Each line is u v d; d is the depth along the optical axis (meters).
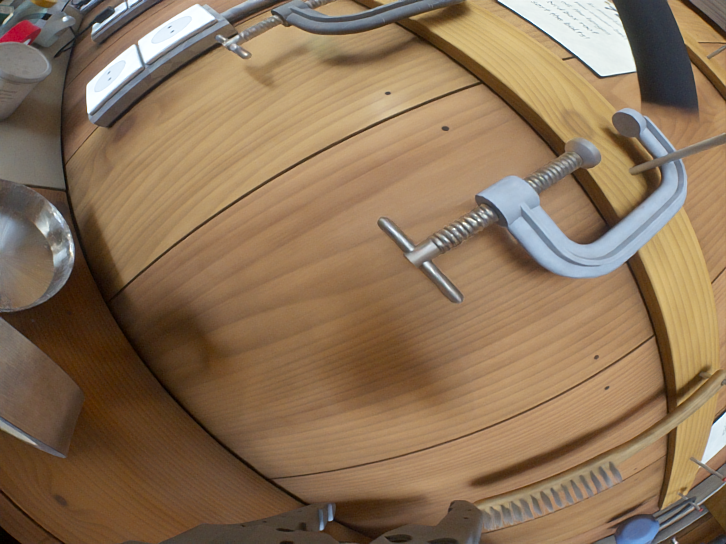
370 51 0.174
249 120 0.189
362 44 0.173
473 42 0.144
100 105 0.170
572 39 0.146
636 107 0.151
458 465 0.194
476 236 0.178
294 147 0.187
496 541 0.202
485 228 0.177
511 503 0.137
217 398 0.212
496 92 0.167
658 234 0.142
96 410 0.133
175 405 0.208
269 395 0.205
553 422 0.182
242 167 0.192
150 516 0.085
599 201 0.157
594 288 0.171
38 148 0.174
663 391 0.167
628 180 0.142
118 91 0.170
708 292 0.138
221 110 0.190
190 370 0.212
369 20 0.123
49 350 0.127
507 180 0.124
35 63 0.086
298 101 0.183
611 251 0.121
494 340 0.182
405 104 0.176
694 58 0.110
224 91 0.189
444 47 0.158
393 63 0.173
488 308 0.181
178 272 0.204
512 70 0.144
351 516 0.215
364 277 0.188
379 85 0.176
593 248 0.124
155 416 0.179
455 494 0.198
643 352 0.169
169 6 0.188
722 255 0.150
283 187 0.189
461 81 0.169
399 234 0.136
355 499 0.210
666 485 0.151
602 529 0.182
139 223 0.207
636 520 0.130
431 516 0.204
